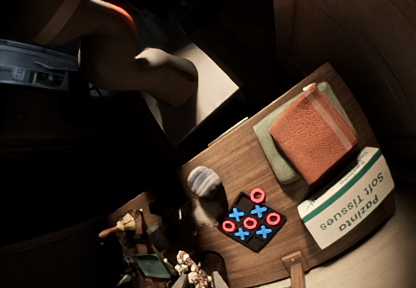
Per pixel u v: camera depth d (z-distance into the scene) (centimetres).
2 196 116.0
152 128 160.1
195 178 37.5
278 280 34.4
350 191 21.7
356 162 24.0
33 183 179.2
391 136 32.0
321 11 30.9
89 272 76.1
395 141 29.4
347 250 25.7
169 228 44.9
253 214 36.9
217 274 10.5
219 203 40.9
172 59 52.5
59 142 124.8
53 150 122.9
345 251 26.0
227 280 39.8
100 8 20.9
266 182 35.8
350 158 27.0
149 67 43.9
